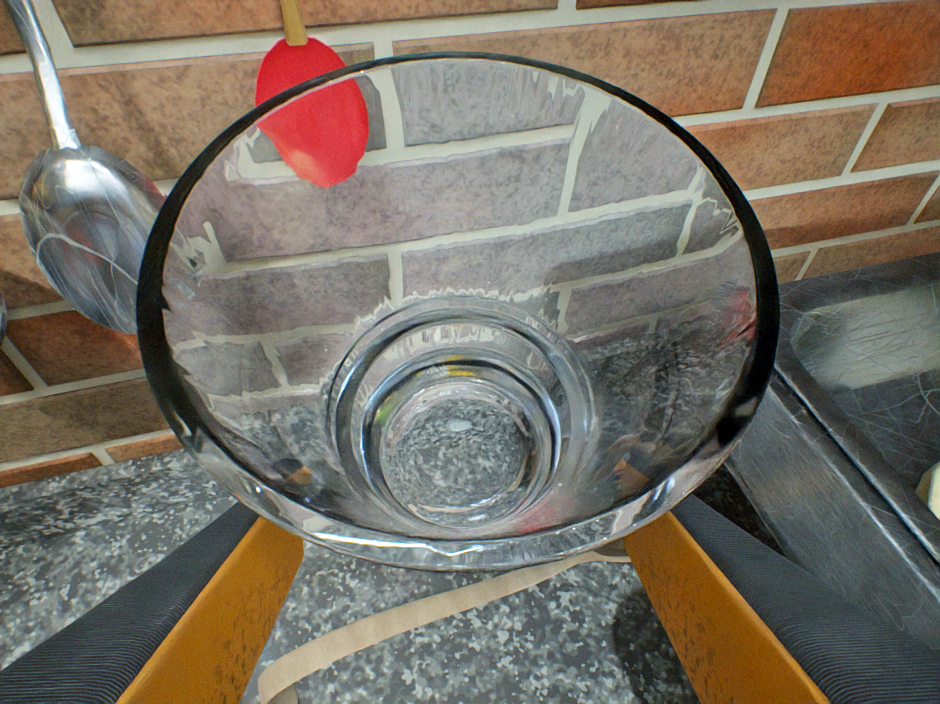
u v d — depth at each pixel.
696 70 0.361
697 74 0.363
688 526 0.074
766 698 0.053
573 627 0.420
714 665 0.064
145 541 0.456
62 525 0.447
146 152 0.302
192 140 0.305
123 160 0.243
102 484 0.426
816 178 0.464
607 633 0.417
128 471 0.430
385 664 0.400
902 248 0.572
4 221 0.307
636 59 0.344
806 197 0.477
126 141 0.296
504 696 0.389
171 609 0.057
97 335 0.375
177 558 0.067
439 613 0.390
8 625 0.411
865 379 0.312
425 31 0.302
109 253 0.248
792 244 0.516
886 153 0.466
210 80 0.287
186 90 0.287
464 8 0.297
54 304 0.353
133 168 0.245
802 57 0.377
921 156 0.481
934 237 0.574
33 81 0.265
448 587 0.437
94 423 0.428
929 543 0.187
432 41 0.304
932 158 0.487
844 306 0.271
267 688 0.349
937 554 0.185
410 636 0.413
